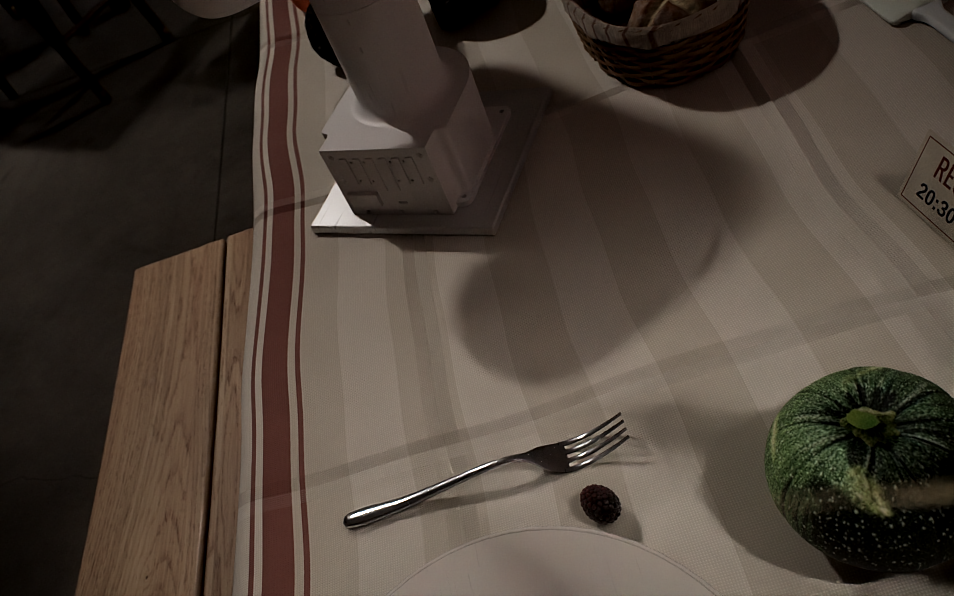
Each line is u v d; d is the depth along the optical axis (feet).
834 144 2.165
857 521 1.342
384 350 2.200
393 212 2.495
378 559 1.809
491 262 2.286
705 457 1.722
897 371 1.465
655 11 2.498
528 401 1.948
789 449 1.424
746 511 1.627
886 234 1.939
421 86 2.328
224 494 3.365
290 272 2.519
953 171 1.834
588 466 1.791
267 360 2.293
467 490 1.847
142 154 8.437
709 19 2.323
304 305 2.409
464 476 1.814
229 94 8.687
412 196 2.411
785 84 2.367
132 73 9.674
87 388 6.396
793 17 2.541
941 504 1.311
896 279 1.855
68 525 5.569
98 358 6.586
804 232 2.014
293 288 2.469
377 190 2.440
